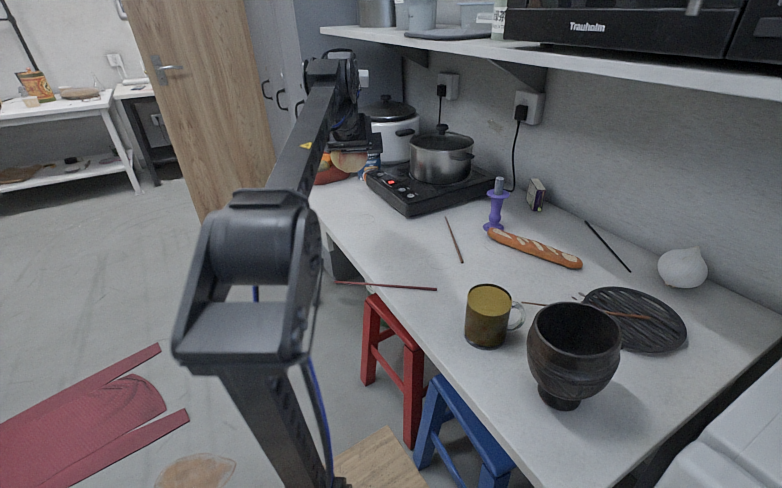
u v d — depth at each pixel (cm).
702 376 63.8
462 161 115.6
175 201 297.0
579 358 48.2
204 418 140.5
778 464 43.1
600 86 94.5
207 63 212.1
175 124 218.0
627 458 52.7
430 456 120.6
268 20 168.3
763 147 71.0
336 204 120.8
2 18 269.2
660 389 61.8
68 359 165.4
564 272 88.6
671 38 44.8
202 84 215.6
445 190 114.4
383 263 93.1
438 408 103.3
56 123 314.5
